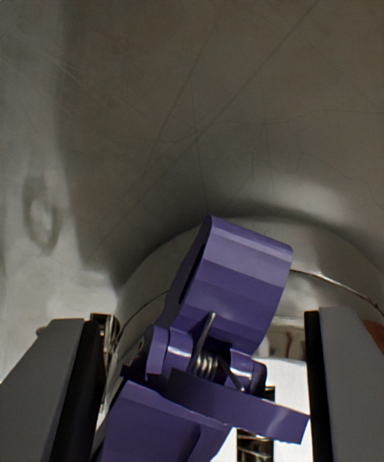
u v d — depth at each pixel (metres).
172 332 0.139
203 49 0.349
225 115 0.359
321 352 0.135
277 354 0.316
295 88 0.354
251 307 0.140
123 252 0.385
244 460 0.393
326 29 0.344
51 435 0.123
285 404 0.324
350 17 0.342
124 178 0.371
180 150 0.366
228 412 0.116
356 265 0.355
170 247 0.363
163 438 0.144
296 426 0.118
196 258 0.141
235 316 0.140
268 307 0.140
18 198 0.377
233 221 0.362
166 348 0.137
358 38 0.345
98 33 0.349
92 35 0.349
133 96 0.358
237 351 0.141
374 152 0.363
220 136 0.363
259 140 0.363
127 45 0.350
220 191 0.372
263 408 0.116
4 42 0.351
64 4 0.345
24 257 0.388
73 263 0.388
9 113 0.363
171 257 0.358
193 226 0.379
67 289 0.393
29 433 0.121
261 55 0.349
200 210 0.376
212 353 0.141
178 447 0.144
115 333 0.357
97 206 0.377
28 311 0.398
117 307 0.371
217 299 0.139
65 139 0.366
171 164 0.368
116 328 0.359
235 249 0.140
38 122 0.364
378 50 0.347
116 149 0.367
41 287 0.393
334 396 0.123
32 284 0.393
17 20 0.348
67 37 0.350
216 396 0.116
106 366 0.356
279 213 0.375
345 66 0.350
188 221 0.378
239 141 0.363
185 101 0.358
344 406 0.121
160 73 0.354
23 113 0.362
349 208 0.373
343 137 0.361
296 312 0.321
